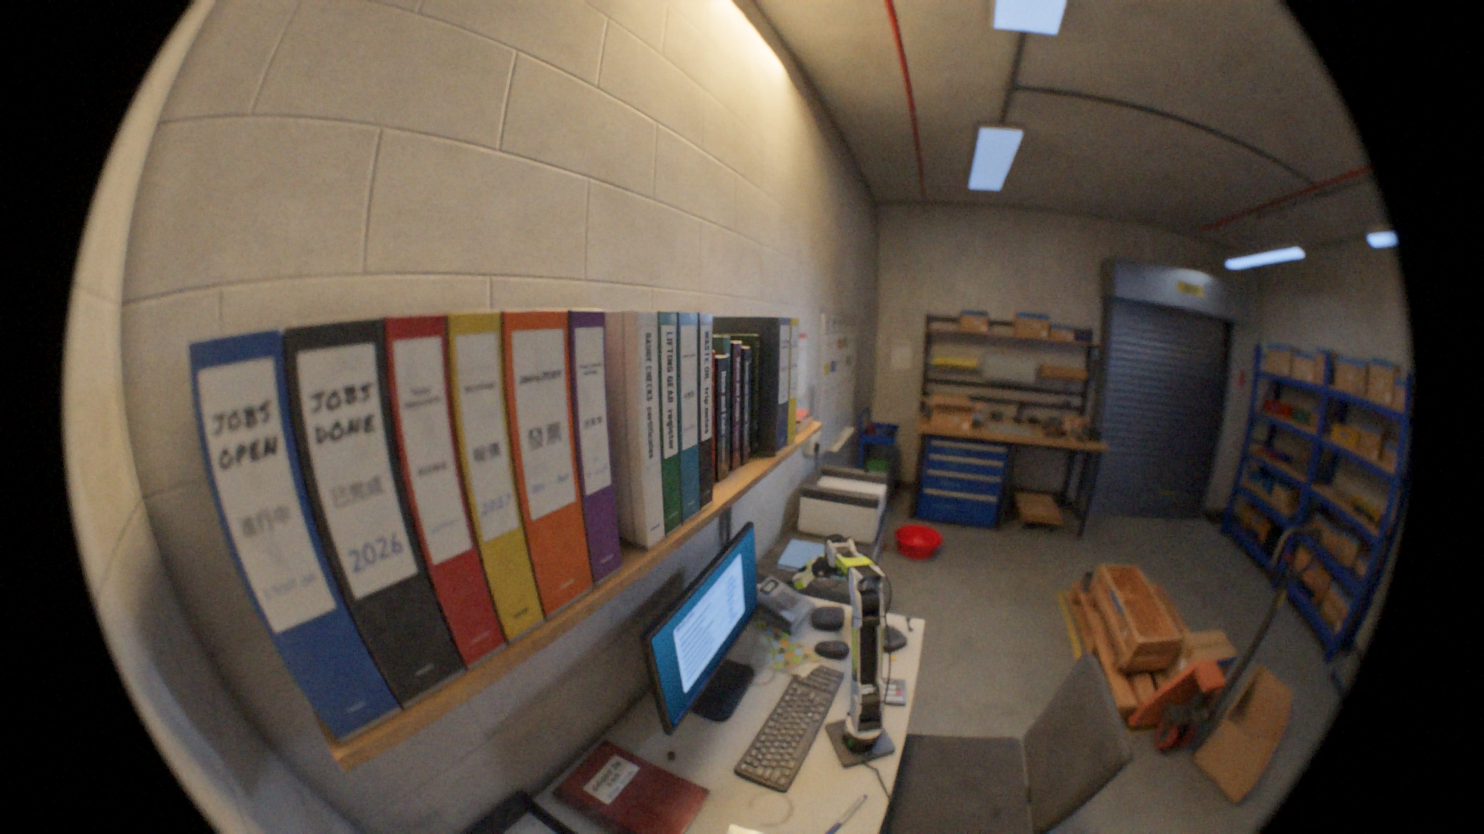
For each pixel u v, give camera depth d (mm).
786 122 1504
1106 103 1177
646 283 863
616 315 484
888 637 810
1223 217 1568
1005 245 3351
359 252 339
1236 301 1886
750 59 1160
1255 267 1799
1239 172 926
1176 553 2131
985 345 3624
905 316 3944
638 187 793
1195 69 535
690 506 618
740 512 1430
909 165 2756
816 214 1954
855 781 659
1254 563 1448
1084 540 2745
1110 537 2690
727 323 940
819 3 1099
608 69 639
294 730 187
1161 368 2705
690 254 1002
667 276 928
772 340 899
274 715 168
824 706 891
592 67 602
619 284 788
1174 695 795
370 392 210
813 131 1843
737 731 834
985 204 3356
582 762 679
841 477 2053
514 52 449
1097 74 997
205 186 116
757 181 1307
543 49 495
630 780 651
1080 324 3126
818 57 1501
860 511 1728
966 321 3447
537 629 353
